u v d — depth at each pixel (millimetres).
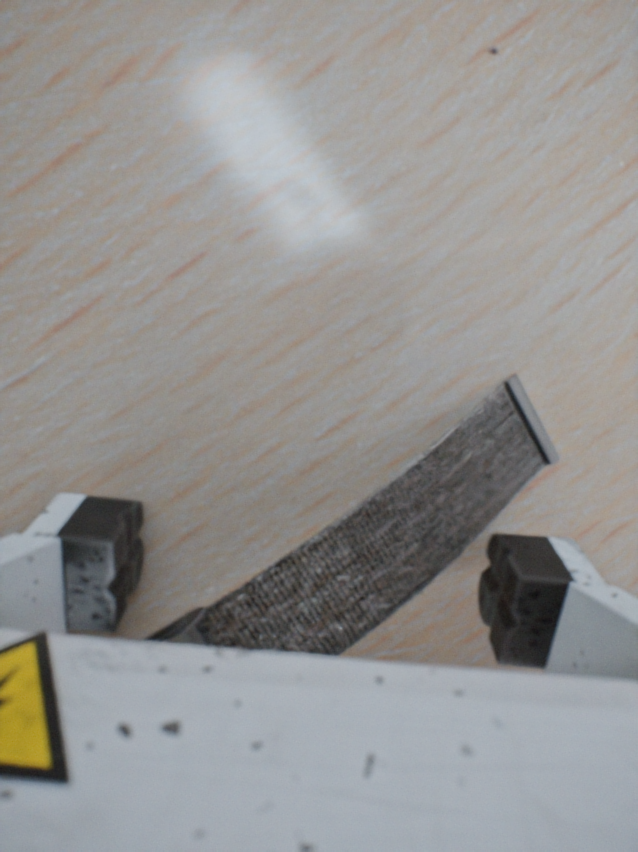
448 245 119
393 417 123
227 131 112
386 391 122
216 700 58
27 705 55
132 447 119
